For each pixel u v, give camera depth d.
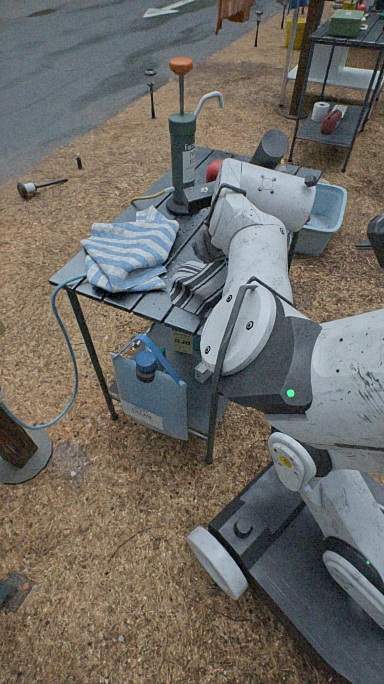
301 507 1.024
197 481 1.254
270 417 0.258
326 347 0.224
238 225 0.401
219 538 1.000
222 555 0.934
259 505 1.019
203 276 0.744
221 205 0.411
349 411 0.206
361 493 0.815
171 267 0.885
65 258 2.033
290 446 0.703
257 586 0.956
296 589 0.913
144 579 1.073
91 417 1.410
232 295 0.298
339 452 0.662
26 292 1.859
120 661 0.959
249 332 0.259
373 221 0.763
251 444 1.338
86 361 1.581
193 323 0.769
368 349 0.201
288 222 0.464
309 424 0.232
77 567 1.094
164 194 1.103
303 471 0.706
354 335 0.212
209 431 1.101
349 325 0.222
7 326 1.708
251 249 0.377
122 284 0.796
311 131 2.682
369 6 2.515
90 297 0.830
